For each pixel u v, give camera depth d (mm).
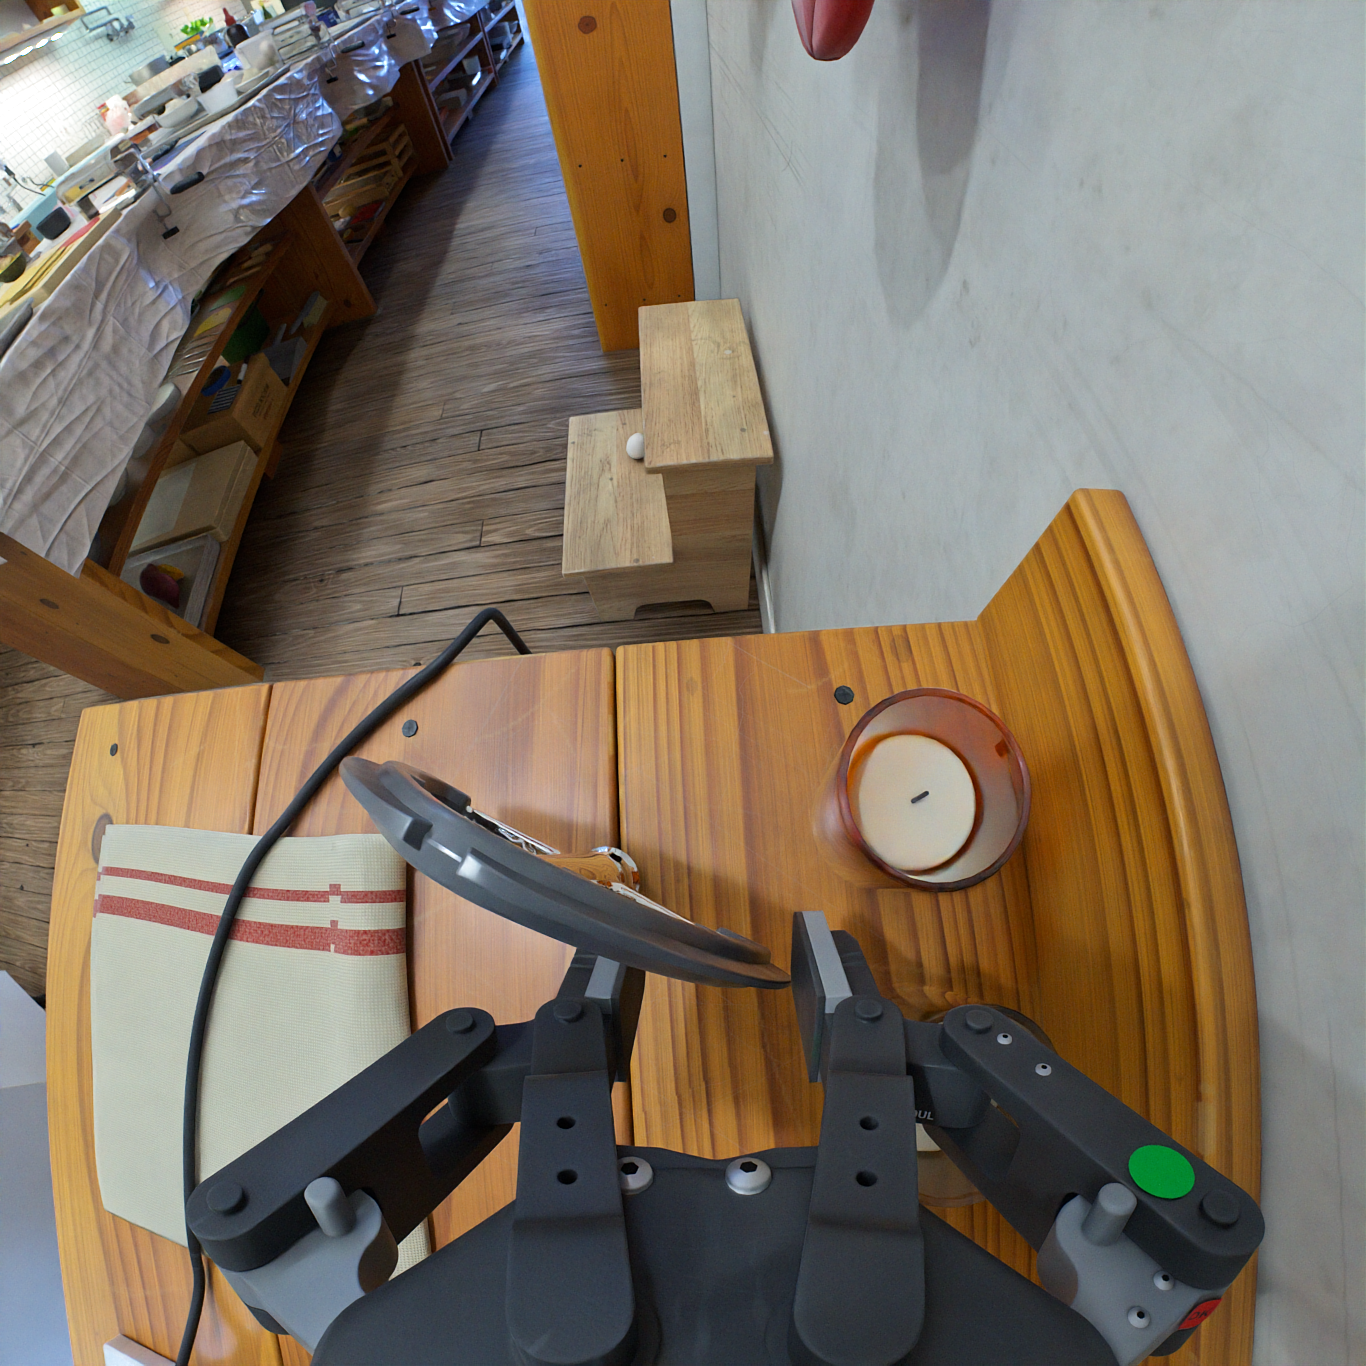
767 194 586
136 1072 188
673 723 227
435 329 1723
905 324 292
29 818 1264
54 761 1321
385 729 238
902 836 162
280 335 1594
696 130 957
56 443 651
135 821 236
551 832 217
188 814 234
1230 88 60
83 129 1694
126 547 983
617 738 236
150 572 1155
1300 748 90
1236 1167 80
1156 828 121
